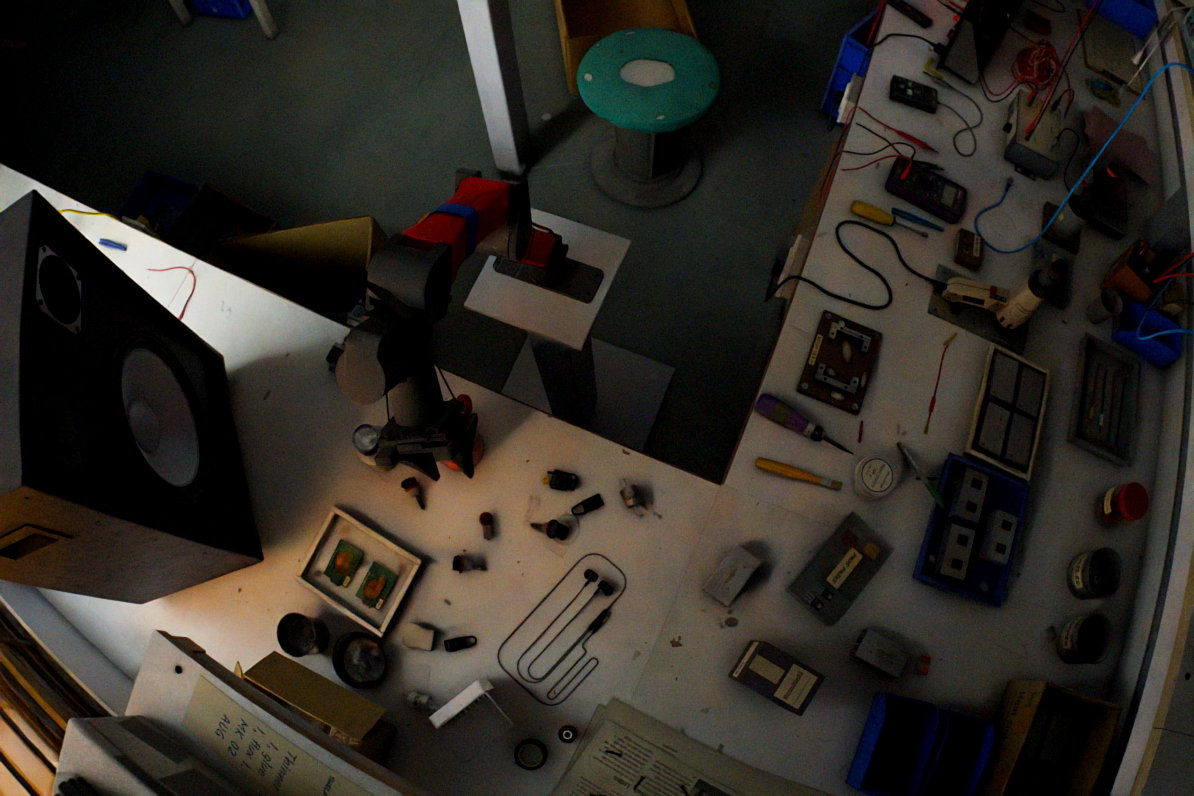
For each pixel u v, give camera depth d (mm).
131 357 868
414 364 703
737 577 1101
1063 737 985
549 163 2389
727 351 2160
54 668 858
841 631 1099
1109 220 1348
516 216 867
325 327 1271
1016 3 1401
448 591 1115
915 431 1216
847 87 1562
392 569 1121
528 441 1204
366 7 2708
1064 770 973
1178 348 1210
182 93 2571
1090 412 1221
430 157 2401
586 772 1012
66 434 655
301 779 498
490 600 1112
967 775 982
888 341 1275
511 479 1181
